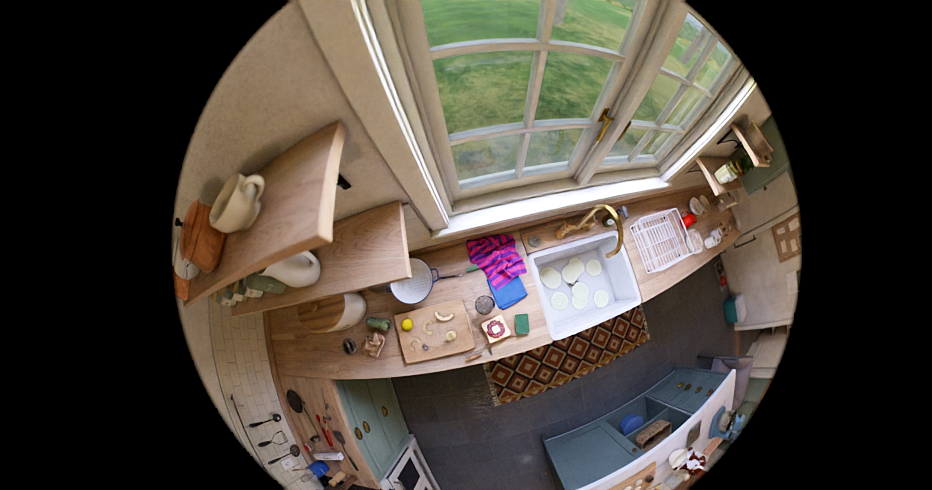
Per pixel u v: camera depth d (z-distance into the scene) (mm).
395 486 698
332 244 536
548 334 907
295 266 399
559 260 1267
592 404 1497
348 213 553
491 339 878
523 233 1062
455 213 828
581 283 1211
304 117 228
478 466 1310
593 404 1496
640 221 1001
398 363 867
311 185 224
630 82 364
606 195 869
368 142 351
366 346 838
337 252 528
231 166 191
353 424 825
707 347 1528
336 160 257
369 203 546
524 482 1215
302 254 382
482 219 834
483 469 1295
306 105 210
